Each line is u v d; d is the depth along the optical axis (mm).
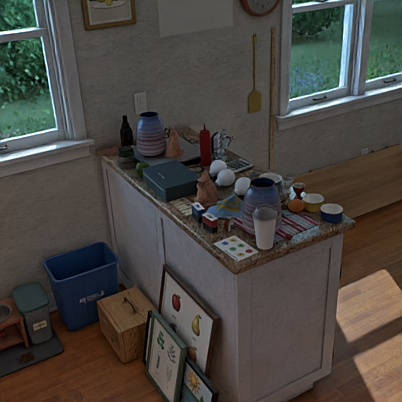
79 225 3114
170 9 2899
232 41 3167
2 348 2871
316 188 3807
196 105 3208
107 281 3016
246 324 2121
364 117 3973
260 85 3389
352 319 3032
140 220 2752
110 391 2651
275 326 2230
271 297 2148
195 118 3238
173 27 2947
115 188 2960
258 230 2000
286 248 2044
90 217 3131
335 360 2766
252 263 1978
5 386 2709
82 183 3024
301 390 2579
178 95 3121
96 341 2966
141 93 2994
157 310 2843
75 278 2882
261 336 2209
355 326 2981
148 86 3004
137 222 2800
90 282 2959
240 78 3293
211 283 2221
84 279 2930
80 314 3018
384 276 3365
